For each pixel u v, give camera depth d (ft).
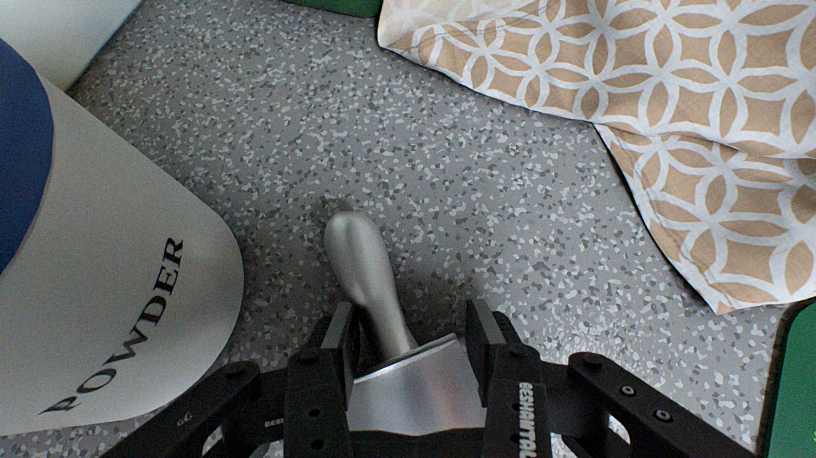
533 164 0.609
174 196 0.439
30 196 0.259
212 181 0.631
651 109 0.579
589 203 0.582
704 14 0.593
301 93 0.681
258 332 0.545
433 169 0.616
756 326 0.511
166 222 0.402
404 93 0.669
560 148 0.616
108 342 0.349
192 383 0.513
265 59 0.713
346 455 0.225
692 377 0.494
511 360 0.347
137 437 0.264
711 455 0.239
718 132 0.553
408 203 0.599
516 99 0.638
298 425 0.250
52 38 0.661
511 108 0.647
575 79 0.646
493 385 0.286
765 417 0.475
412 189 0.606
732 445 0.247
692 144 0.600
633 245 0.557
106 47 0.745
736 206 0.546
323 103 0.671
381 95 0.670
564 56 0.664
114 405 0.422
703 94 0.558
